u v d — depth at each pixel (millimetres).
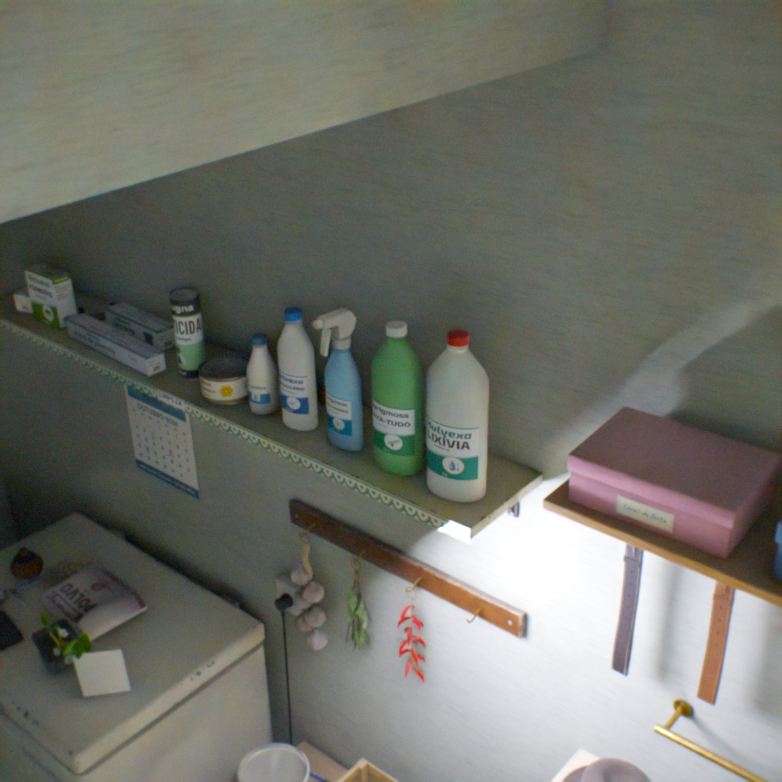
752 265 1451
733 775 1837
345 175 1894
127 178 905
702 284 1512
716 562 1389
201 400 2116
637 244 1556
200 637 2532
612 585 1851
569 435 1784
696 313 1536
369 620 2380
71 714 2314
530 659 2070
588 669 1973
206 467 2585
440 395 1688
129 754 2332
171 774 2468
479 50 1241
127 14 857
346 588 2391
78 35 829
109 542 2884
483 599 2063
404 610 2159
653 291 1569
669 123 1450
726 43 1357
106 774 2292
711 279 1499
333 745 2700
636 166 1508
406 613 2279
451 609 2172
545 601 1979
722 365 1541
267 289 2164
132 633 2549
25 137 819
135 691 2374
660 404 1638
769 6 1305
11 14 781
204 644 2509
